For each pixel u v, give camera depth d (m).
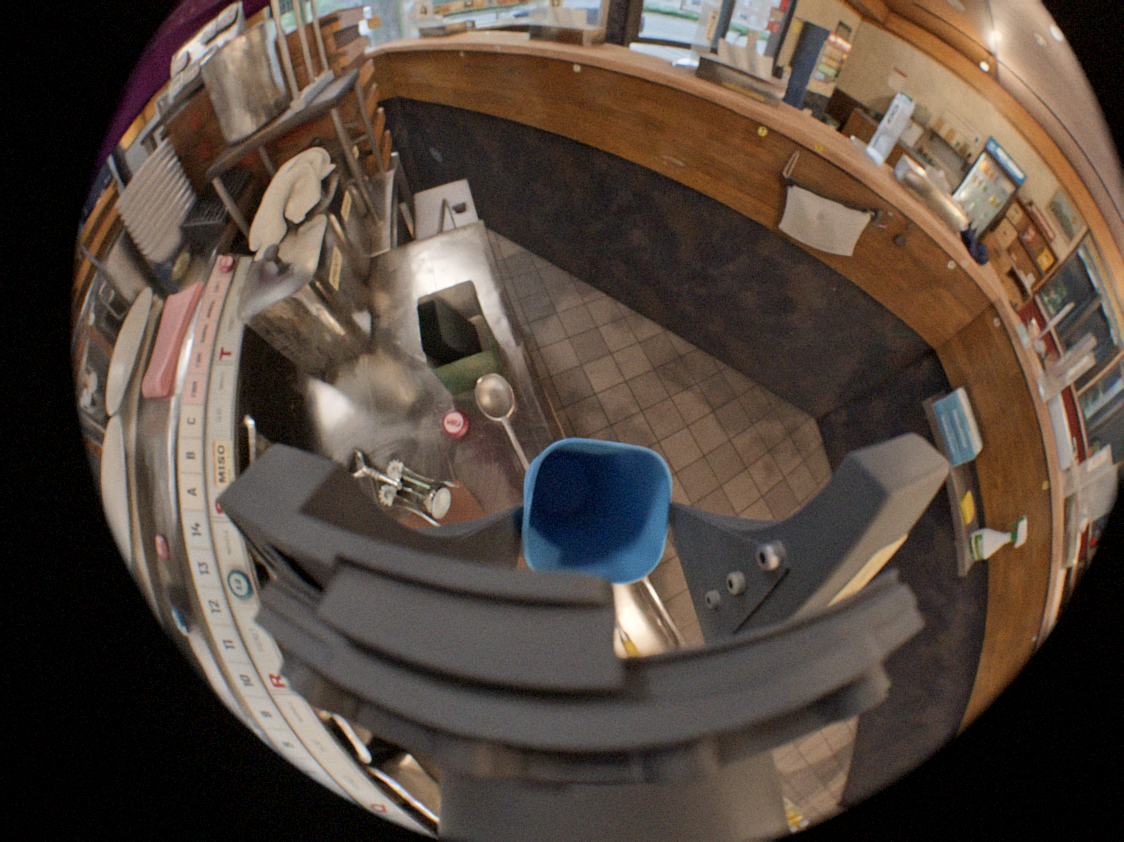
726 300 1.221
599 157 1.063
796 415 1.391
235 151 0.232
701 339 1.477
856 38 2.352
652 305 1.503
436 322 0.347
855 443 1.108
